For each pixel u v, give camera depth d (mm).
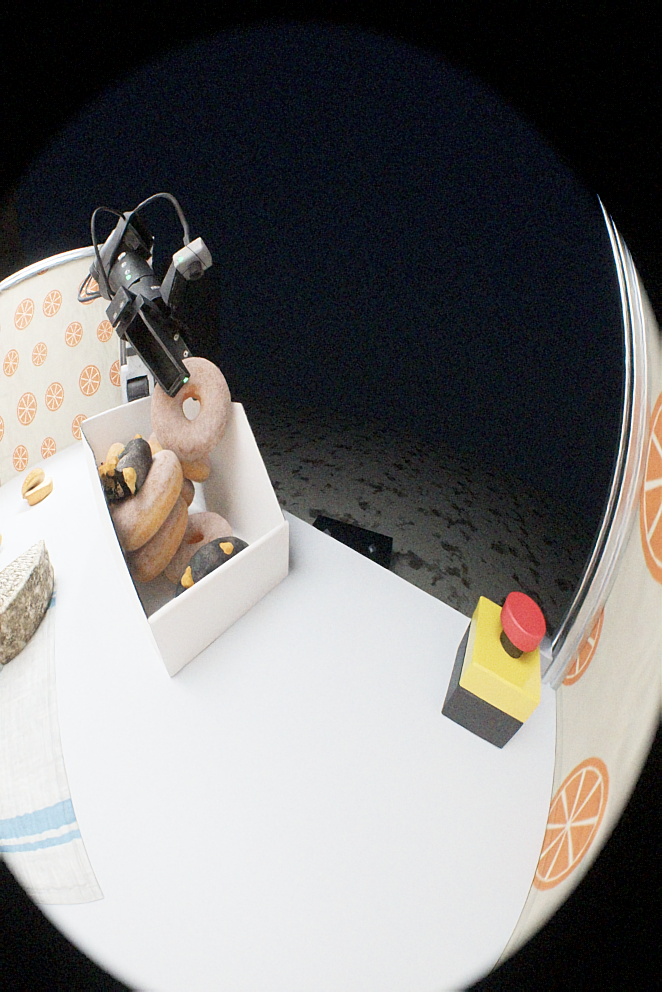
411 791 115
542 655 145
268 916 60
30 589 154
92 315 658
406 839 91
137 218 159
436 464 3832
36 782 58
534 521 2561
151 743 129
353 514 2369
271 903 66
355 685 180
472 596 1548
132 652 181
